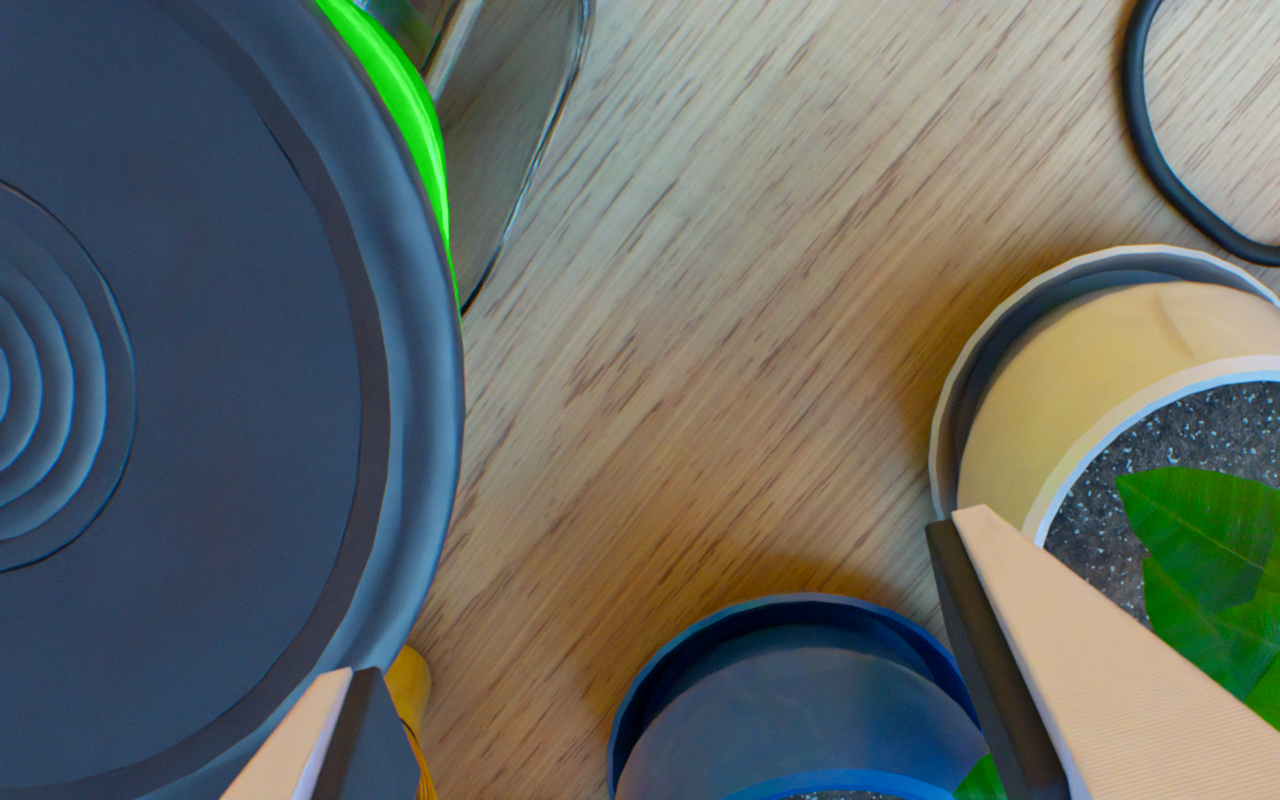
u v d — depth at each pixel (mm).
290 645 181
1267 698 214
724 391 443
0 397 170
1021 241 432
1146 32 404
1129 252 414
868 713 397
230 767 186
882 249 429
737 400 444
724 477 454
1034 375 377
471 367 432
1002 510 364
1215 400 360
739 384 442
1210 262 417
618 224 419
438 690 475
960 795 310
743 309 433
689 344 436
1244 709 70
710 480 454
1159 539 281
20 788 186
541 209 415
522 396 437
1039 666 79
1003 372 396
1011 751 78
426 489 173
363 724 96
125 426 173
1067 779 74
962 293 437
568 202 415
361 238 160
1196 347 344
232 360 169
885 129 415
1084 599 85
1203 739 69
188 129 155
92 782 187
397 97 188
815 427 450
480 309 425
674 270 426
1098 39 409
